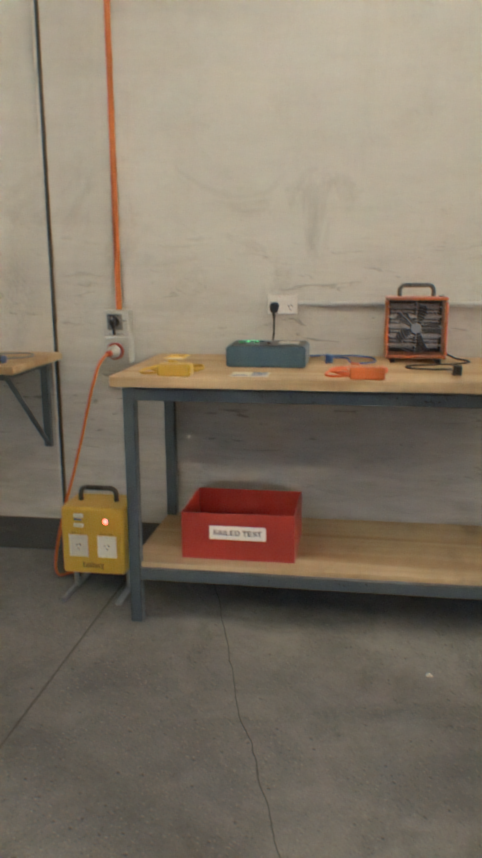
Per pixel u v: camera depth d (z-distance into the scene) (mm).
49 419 3230
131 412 2554
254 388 2431
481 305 2872
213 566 2648
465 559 2691
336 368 2532
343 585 2568
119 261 3042
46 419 3232
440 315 2840
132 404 2547
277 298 2974
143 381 2483
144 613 2739
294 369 2632
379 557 2713
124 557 2856
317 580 2578
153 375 2515
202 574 2639
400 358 2781
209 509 2985
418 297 2725
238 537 2675
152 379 2477
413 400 2401
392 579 2557
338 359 2887
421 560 2684
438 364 2703
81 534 2856
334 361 2831
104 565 2868
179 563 2671
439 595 2523
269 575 2609
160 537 2922
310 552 2764
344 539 2890
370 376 2386
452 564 2647
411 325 2763
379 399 2416
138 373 2561
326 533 2954
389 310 2865
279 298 2969
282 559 2667
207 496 2975
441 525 3035
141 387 2489
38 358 2972
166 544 2850
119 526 2825
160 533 2965
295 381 2405
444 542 2853
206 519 2679
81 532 2853
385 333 2769
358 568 2618
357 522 3075
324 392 2440
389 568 2616
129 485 2611
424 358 2766
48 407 3219
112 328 3033
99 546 2854
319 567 2629
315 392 2444
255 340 2821
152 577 2671
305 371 2583
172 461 3131
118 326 3050
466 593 2507
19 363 2830
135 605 2704
